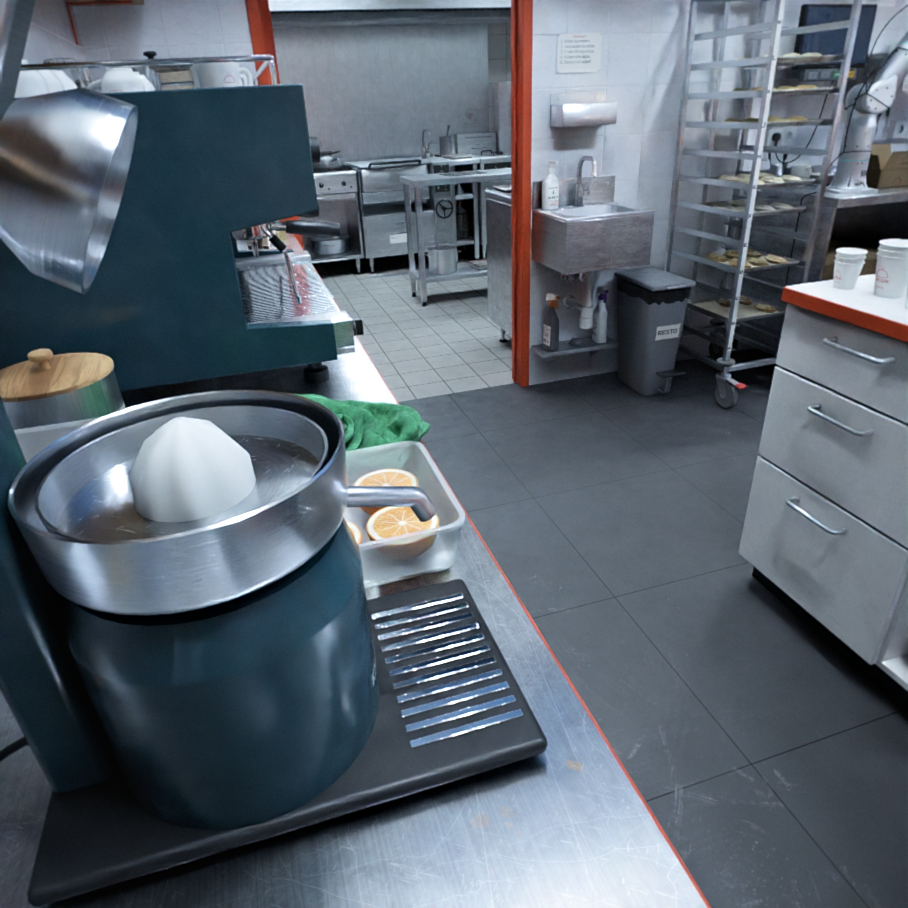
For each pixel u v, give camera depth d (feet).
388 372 12.179
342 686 1.386
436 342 13.591
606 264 9.433
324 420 1.459
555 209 9.785
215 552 1.068
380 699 1.648
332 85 19.380
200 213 3.108
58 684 1.308
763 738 4.943
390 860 1.362
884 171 9.704
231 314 3.352
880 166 10.222
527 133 9.437
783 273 10.420
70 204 0.926
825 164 8.957
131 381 3.349
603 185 10.086
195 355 3.387
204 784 1.293
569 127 9.602
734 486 8.127
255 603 1.182
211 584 1.095
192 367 3.409
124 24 7.563
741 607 6.217
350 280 18.900
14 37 0.926
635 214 9.226
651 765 4.791
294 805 1.390
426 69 19.934
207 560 1.070
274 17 17.895
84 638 1.199
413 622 1.889
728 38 9.715
